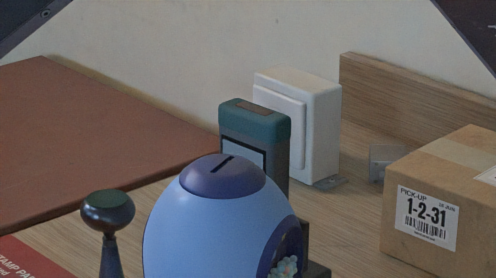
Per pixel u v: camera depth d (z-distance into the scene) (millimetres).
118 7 1877
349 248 1159
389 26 1427
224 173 847
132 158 1614
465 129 1201
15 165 1587
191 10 1729
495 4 470
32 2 394
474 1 472
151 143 1665
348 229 1198
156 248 851
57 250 1149
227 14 1666
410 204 1101
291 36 1572
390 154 1310
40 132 1700
